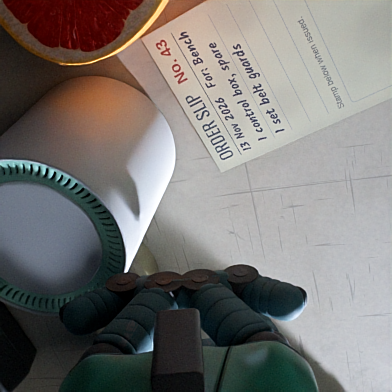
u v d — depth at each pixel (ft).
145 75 1.183
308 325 1.461
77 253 0.949
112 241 0.928
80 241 0.935
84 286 0.992
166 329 0.552
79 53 0.963
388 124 1.155
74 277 0.977
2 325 1.546
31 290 1.009
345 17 1.057
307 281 1.389
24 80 1.232
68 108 1.036
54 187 0.895
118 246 0.930
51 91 1.170
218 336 0.705
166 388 0.498
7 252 0.972
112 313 0.777
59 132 0.949
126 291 0.784
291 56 1.110
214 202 1.315
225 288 0.770
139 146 1.059
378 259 1.325
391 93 1.116
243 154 1.235
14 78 1.233
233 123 1.201
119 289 0.788
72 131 0.962
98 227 0.922
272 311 0.762
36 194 0.900
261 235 1.342
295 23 1.077
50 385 1.745
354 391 1.556
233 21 1.093
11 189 0.903
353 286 1.375
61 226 0.925
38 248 0.957
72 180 0.877
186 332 0.546
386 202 1.246
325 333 1.466
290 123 1.181
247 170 1.259
